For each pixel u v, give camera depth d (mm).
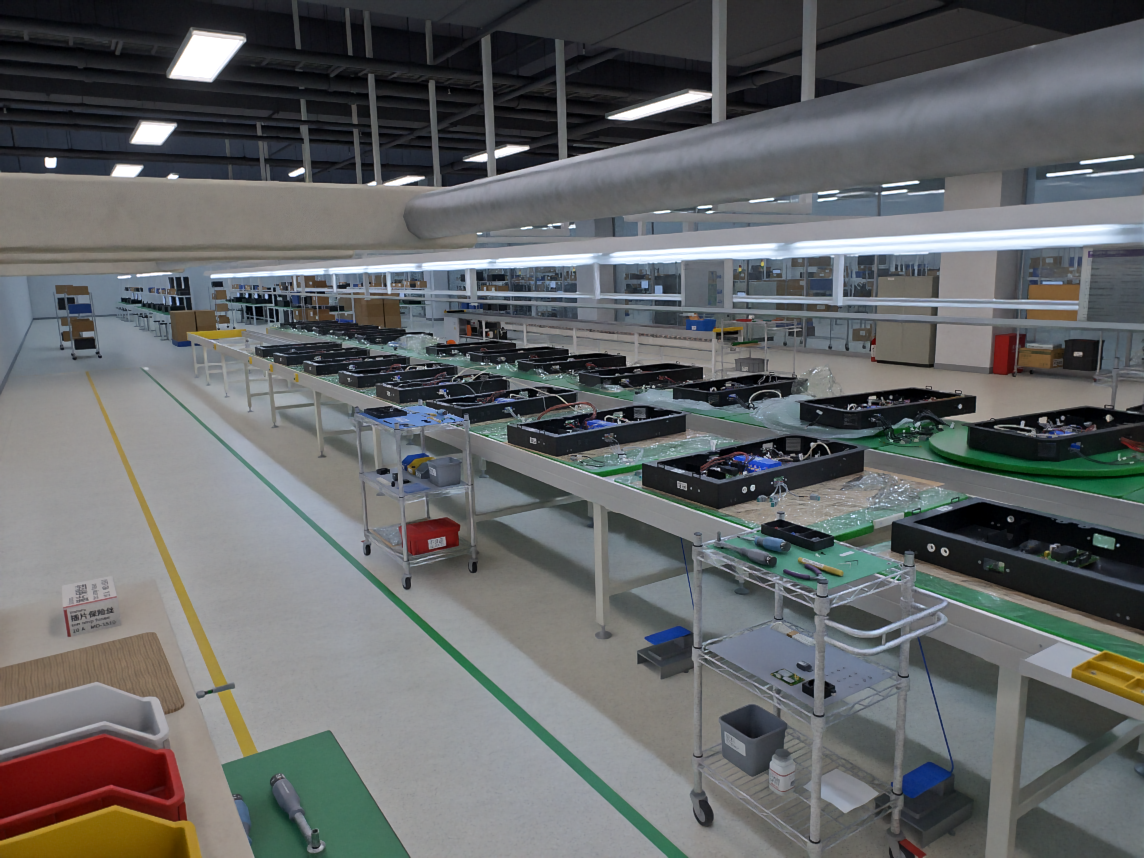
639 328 13376
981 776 2719
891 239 2760
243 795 1449
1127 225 2155
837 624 1962
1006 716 2137
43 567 4975
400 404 5737
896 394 4944
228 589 4540
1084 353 11046
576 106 10750
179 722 947
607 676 3455
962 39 5989
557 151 14883
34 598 4487
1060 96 139
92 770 784
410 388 5803
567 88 8010
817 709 2044
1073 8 5923
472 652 3707
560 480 3899
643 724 3085
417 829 2536
